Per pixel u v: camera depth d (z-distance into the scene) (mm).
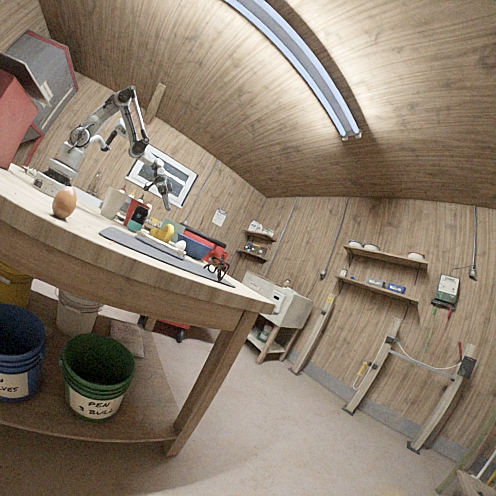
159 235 688
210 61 1119
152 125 2248
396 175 1393
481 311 626
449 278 955
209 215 3076
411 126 844
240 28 745
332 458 534
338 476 389
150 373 704
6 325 271
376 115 975
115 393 352
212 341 1748
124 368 497
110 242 281
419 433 508
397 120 888
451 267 1001
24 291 492
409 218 1501
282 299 1684
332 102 1058
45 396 264
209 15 667
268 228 3307
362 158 1490
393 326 1161
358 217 2036
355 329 1572
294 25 613
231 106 1632
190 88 1522
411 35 297
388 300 1428
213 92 1502
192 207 2850
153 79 1474
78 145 385
